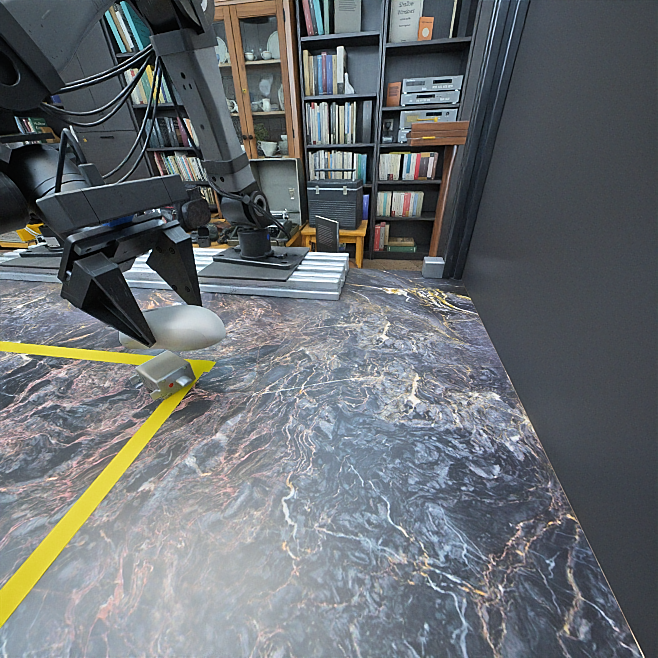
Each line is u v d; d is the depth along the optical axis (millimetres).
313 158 2459
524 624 181
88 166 238
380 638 178
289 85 2108
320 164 2473
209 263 629
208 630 183
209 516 238
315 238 1989
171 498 251
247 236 564
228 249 656
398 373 377
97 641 180
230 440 299
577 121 269
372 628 181
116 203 247
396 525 229
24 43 236
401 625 182
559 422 260
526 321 332
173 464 278
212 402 344
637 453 182
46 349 443
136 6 353
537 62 356
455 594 194
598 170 237
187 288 359
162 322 324
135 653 175
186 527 232
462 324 471
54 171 270
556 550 213
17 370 403
